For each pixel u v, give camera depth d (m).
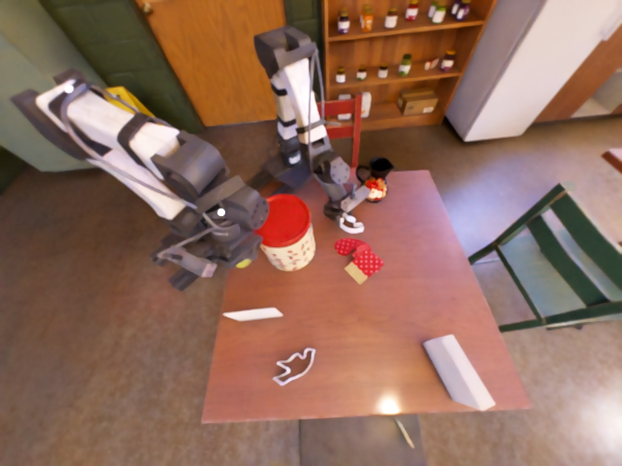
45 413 1.144
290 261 0.615
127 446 1.055
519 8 1.358
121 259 1.602
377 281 0.639
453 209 1.647
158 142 0.300
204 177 0.314
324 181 0.623
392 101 2.219
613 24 1.313
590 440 0.967
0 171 2.063
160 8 1.589
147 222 1.768
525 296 0.887
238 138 2.274
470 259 1.156
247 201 0.331
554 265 0.735
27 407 1.163
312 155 0.586
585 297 0.668
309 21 1.659
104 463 1.028
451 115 2.103
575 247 0.965
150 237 1.689
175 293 1.441
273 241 0.528
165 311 1.383
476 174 1.813
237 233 0.433
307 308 0.611
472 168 1.851
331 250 0.700
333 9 1.602
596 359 1.117
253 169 2.015
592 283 0.644
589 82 1.699
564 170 1.777
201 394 1.145
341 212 0.622
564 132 2.011
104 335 1.331
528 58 1.433
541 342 1.170
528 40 1.347
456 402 0.486
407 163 1.930
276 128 2.323
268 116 2.342
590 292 0.653
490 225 1.557
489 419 1.024
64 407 1.153
